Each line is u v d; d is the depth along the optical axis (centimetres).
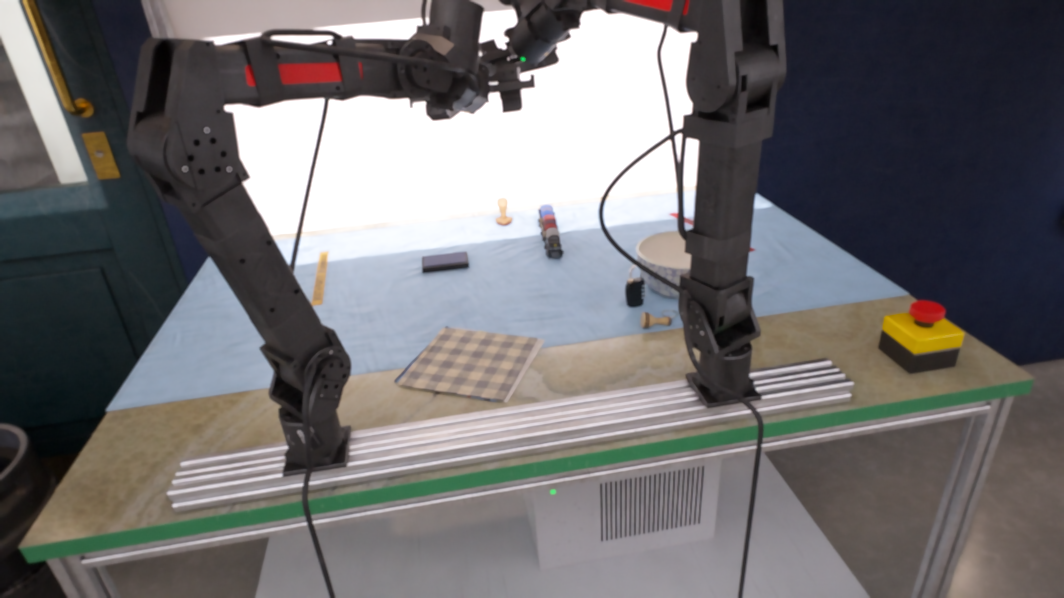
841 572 131.2
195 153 52.7
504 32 91.3
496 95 142.1
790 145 174.5
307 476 69.5
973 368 87.0
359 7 130.0
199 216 56.5
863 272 113.3
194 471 74.2
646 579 132.6
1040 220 199.3
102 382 174.0
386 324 107.7
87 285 161.8
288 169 141.7
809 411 81.3
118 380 174.5
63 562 73.4
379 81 66.6
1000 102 179.0
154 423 87.7
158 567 172.0
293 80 59.5
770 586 129.4
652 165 155.4
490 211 152.7
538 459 76.7
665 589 130.3
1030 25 170.4
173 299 166.4
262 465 74.3
